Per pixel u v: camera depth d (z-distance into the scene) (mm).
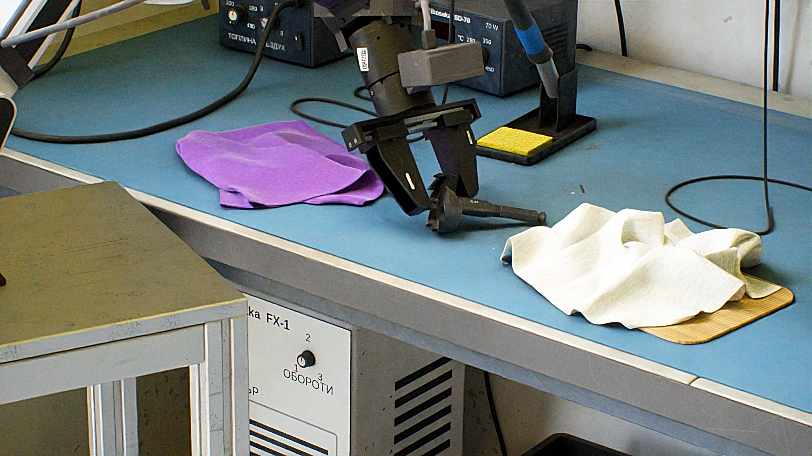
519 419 2785
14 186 2106
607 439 2695
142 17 2670
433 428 2645
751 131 2212
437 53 1842
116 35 2522
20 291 1716
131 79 2348
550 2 2330
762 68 2383
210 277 1751
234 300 1707
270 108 2257
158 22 2580
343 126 2195
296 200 1983
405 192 1906
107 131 2175
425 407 2616
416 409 2600
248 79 2303
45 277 1745
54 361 1645
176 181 2035
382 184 2010
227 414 1750
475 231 1923
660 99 2312
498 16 2271
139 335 1674
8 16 1702
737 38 2393
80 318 1666
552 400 2737
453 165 1926
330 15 1938
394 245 1886
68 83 2330
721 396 1609
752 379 1633
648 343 1693
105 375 1672
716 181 2062
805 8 2325
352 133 1878
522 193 2020
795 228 1944
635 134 2196
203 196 1997
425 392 2608
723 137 2191
